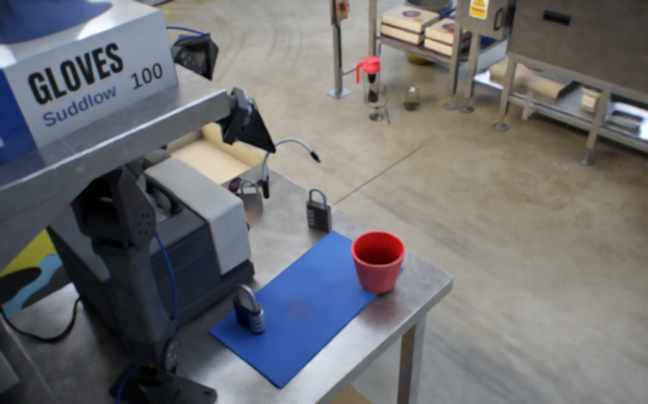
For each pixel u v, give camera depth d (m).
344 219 1.352
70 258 1.022
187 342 1.087
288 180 1.483
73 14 0.511
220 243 1.085
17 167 0.465
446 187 2.902
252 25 4.729
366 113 3.520
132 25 0.510
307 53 4.250
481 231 2.631
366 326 1.100
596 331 2.164
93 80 0.502
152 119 0.518
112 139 0.495
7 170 0.463
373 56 3.483
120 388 0.973
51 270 1.255
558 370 2.038
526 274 2.409
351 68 4.021
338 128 3.394
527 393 1.971
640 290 2.315
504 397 1.962
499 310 2.263
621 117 2.917
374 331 1.090
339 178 2.999
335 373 1.020
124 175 0.720
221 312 1.142
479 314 2.251
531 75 3.219
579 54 2.747
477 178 2.951
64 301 1.182
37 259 1.284
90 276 0.960
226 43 4.457
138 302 0.844
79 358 1.068
